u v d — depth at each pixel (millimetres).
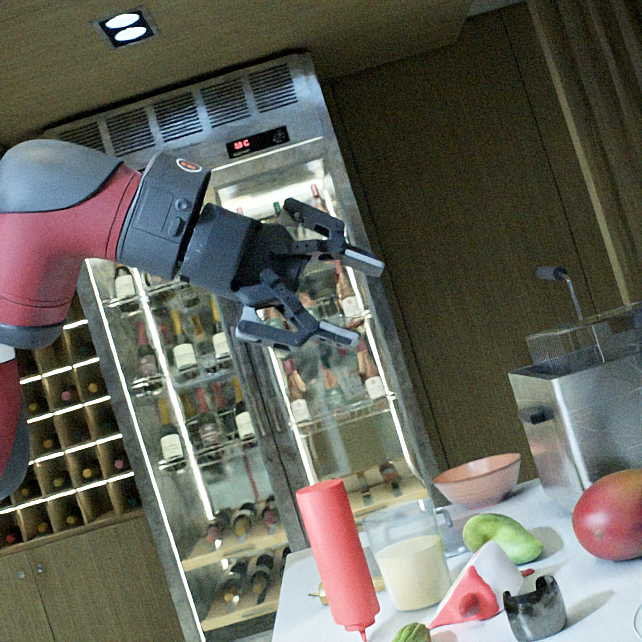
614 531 1116
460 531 1552
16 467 1274
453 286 4900
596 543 1132
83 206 862
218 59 4055
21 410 1294
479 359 4894
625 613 990
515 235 4901
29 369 4644
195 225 887
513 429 4888
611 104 4907
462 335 4896
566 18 3382
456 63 4915
